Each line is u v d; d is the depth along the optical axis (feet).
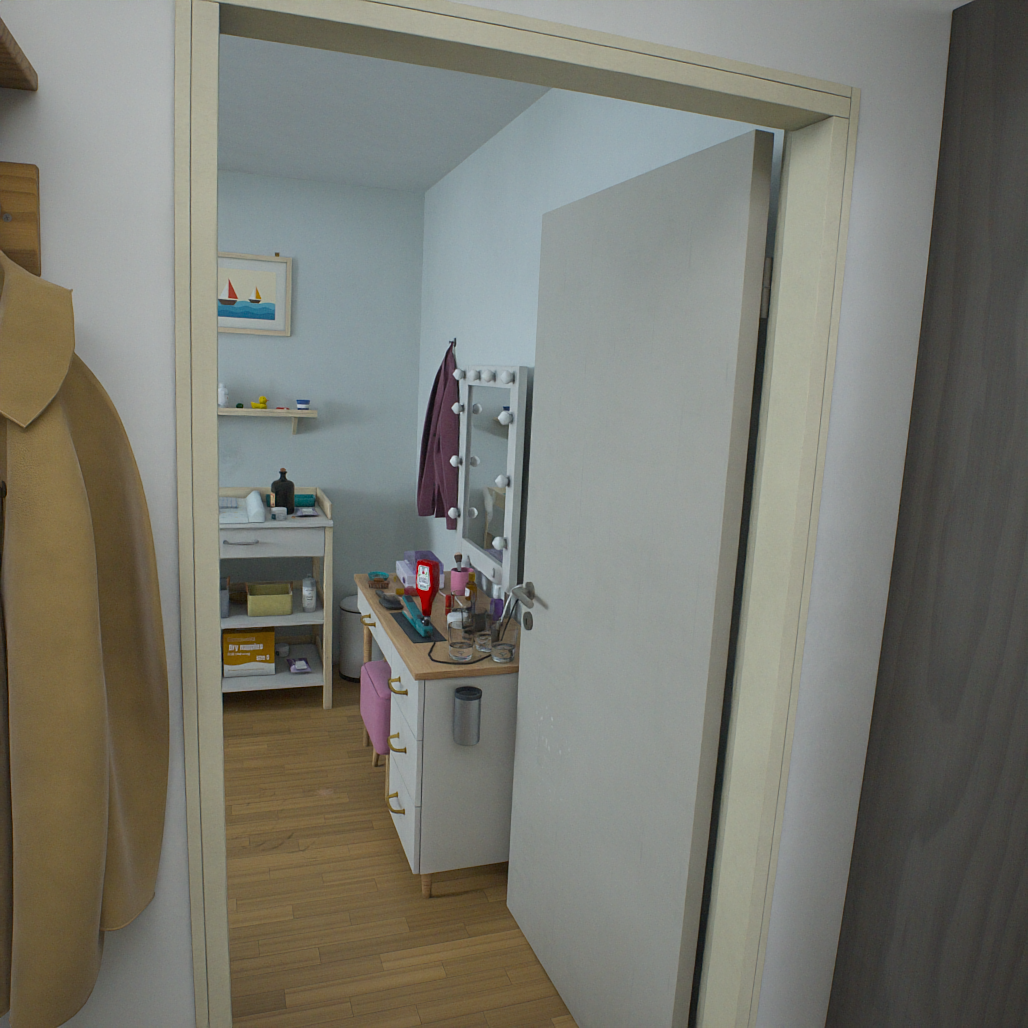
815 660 4.489
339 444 13.873
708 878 5.725
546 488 6.982
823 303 4.069
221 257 12.727
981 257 3.955
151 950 3.538
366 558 14.367
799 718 4.524
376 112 9.380
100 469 3.056
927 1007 4.275
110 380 3.105
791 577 4.294
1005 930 3.835
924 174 4.181
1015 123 3.750
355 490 14.098
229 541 11.655
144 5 2.920
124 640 3.239
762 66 3.739
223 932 3.600
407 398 14.120
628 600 5.693
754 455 5.202
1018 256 3.761
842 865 4.842
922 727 4.338
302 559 14.000
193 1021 3.659
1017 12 3.711
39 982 2.858
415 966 7.177
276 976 6.953
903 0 3.965
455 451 11.700
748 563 4.707
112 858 3.082
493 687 7.905
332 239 13.262
